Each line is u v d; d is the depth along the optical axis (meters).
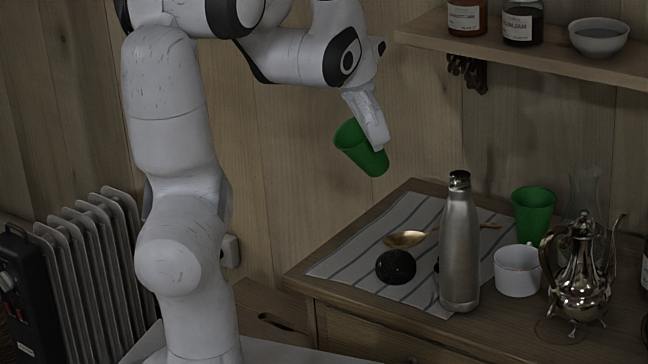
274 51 1.771
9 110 3.232
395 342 1.906
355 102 1.889
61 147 3.144
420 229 2.090
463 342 1.770
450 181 1.733
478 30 1.961
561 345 1.734
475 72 2.156
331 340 2.009
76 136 3.074
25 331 2.727
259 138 2.615
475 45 1.930
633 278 1.890
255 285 2.665
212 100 2.660
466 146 2.248
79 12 2.830
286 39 1.768
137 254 1.418
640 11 1.885
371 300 1.887
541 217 1.940
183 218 1.439
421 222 2.114
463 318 1.820
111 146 2.991
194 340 1.545
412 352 1.891
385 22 2.239
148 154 1.411
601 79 1.804
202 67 2.632
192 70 1.387
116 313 2.968
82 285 2.818
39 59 3.028
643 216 2.059
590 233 1.686
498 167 2.221
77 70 2.941
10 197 3.441
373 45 1.890
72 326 2.865
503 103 2.147
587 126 2.052
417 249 2.026
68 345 2.820
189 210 1.460
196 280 1.425
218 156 2.735
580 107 2.044
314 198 2.589
